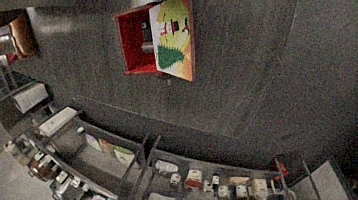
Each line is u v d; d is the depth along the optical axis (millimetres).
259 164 1414
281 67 783
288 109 928
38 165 980
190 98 163
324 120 832
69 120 1490
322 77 674
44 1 80
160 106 182
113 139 1457
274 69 114
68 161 1577
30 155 1281
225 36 114
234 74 131
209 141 1389
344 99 644
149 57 143
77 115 1627
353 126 688
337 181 631
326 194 698
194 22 114
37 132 1445
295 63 725
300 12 531
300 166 1257
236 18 101
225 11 101
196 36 122
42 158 1069
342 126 761
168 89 164
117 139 1424
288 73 783
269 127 1084
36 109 2014
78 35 154
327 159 908
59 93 1808
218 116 166
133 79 170
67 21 145
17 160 1018
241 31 106
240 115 156
